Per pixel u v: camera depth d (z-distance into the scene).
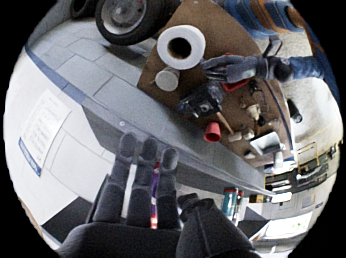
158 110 0.642
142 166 0.091
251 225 0.435
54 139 0.278
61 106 0.330
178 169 0.249
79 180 0.301
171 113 0.686
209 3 0.172
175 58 0.315
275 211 2.101
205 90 0.373
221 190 0.433
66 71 0.375
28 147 0.140
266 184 2.030
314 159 1.213
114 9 0.298
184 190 0.542
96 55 0.526
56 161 0.257
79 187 0.289
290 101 0.867
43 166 0.196
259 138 0.575
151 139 0.094
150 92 0.620
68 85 0.376
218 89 0.391
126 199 0.383
